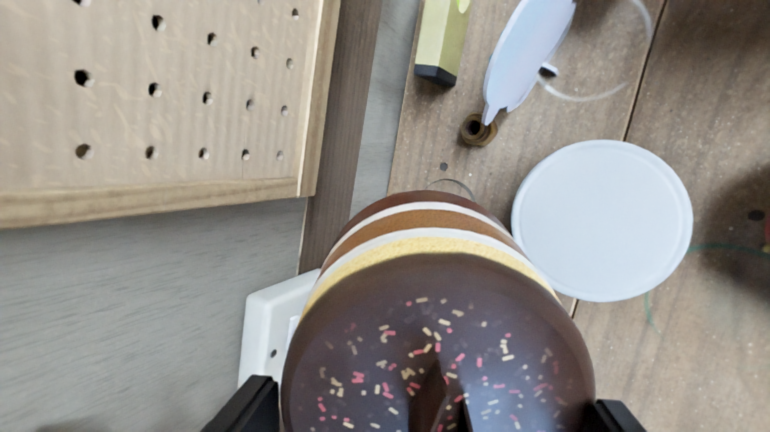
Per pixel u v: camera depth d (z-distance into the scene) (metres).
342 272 0.110
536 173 0.291
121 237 0.200
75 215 0.141
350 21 0.312
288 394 0.106
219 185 0.194
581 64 0.335
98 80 0.143
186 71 0.171
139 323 0.220
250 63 0.198
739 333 0.310
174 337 0.243
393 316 0.098
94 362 0.203
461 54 0.377
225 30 0.182
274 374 0.299
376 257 0.108
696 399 0.327
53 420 0.196
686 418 0.332
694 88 0.303
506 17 0.357
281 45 0.213
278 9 0.205
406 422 0.108
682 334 0.326
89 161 0.146
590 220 0.279
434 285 0.095
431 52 0.339
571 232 0.285
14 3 0.124
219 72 0.185
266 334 0.280
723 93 0.297
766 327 0.304
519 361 0.101
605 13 0.323
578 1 0.331
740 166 0.297
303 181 0.247
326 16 0.228
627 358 0.346
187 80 0.172
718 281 0.311
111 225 0.194
